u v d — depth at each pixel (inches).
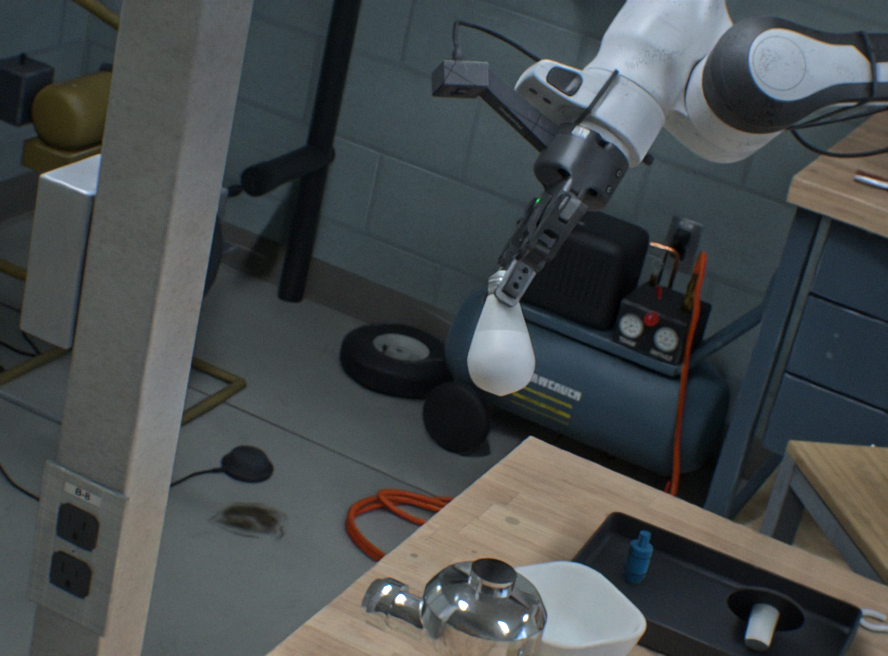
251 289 174.94
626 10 67.82
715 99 64.67
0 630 120.15
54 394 149.30
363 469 148.68
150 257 47.86
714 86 64.38
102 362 49.54
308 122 170.80
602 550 73.18
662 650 67.47
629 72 66.33
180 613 125.91
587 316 148.25
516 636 56.14
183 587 128.74
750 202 153.99
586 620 66.53
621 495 77.80
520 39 159.04
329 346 167.44
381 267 171.56
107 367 49.51
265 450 148.18
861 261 123.24
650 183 157.46
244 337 165.54
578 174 65.48
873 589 75.06
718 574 73.06
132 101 46.74
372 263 171.87
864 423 126.32
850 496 91.24
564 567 66.74
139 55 46.25
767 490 141.56
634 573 71.01
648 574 72.26
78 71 180.20
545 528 74.05
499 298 64.78
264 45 170.45
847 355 125.50
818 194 121.12
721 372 159.53
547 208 65.43
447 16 161.47
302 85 169.85
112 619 52.49
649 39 66.69
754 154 152.68
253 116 173.16
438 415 153.39
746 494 141.83
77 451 50.81
